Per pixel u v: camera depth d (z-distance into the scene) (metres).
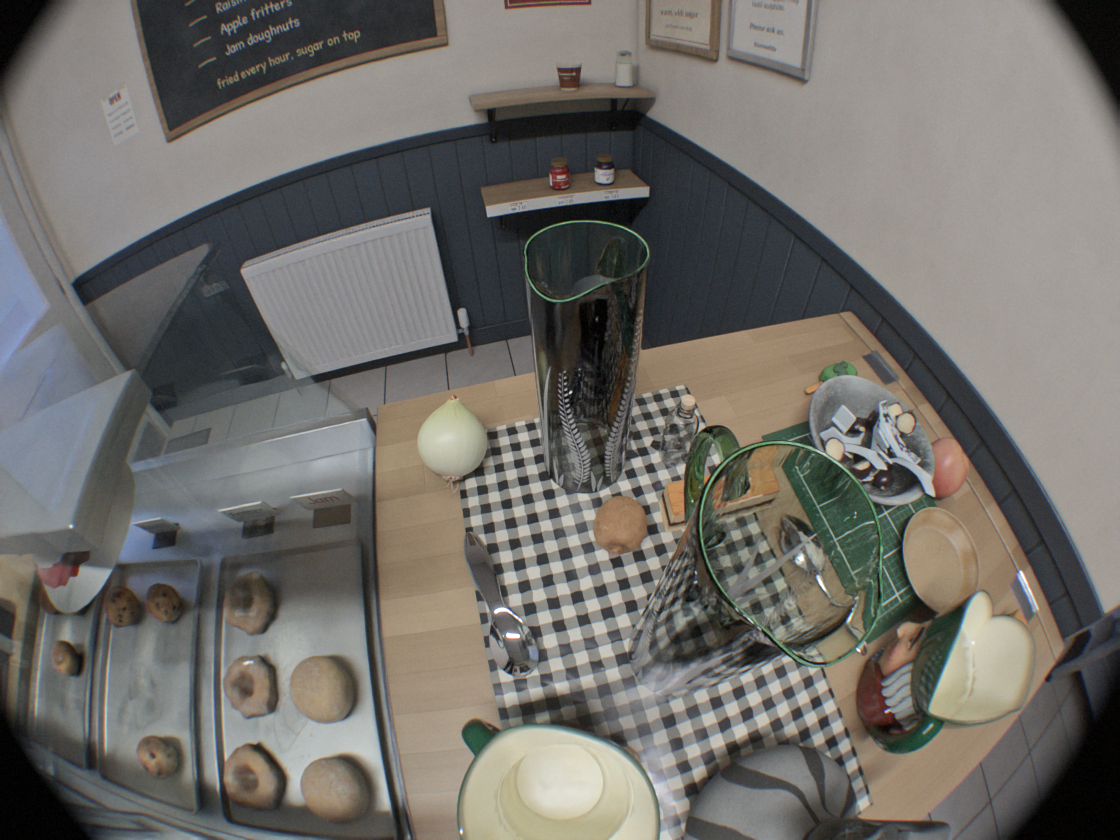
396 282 1.632
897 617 0.352
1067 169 0.204
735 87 0.852
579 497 0.501
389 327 1.766
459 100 1.277
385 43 1.050
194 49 0.794
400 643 0.390
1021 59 0.197
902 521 0.430
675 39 0.993
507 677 0.367
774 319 0.998
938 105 0.375
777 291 0.958
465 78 1.224
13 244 0.676
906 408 0.467
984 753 0.200
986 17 0.211
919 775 0.221
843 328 0.685
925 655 0.230
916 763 0.232
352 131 1.246
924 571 0.376
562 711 0.343
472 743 0.235
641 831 0.191
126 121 0.835
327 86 1.100
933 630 0.239
